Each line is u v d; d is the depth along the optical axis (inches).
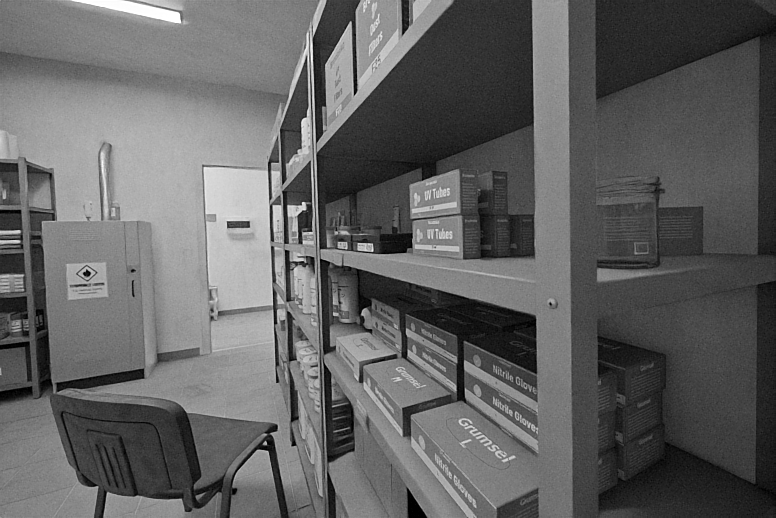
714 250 20.41
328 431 42.79
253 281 210.80
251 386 105.80
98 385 108.83
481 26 16.35
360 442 40.06
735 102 19.30
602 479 18.35
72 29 98.78
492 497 15.52
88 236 105.83
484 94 24.50
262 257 212.86
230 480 40.57
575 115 9.68
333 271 60.34
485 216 21.74
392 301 39.25
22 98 111.67
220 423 53.81
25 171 99.63
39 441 79.53
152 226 127.98
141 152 126.06
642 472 19.84
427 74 21.16
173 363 127.20
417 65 19.99
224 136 138.14
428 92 23.88
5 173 110.23
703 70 20.56
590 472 10.29
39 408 95.39
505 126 32.17
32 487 64.62
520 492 15.77
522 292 11.55
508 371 20.49
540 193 10.56
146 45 107.91
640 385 19.61
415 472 20.35
